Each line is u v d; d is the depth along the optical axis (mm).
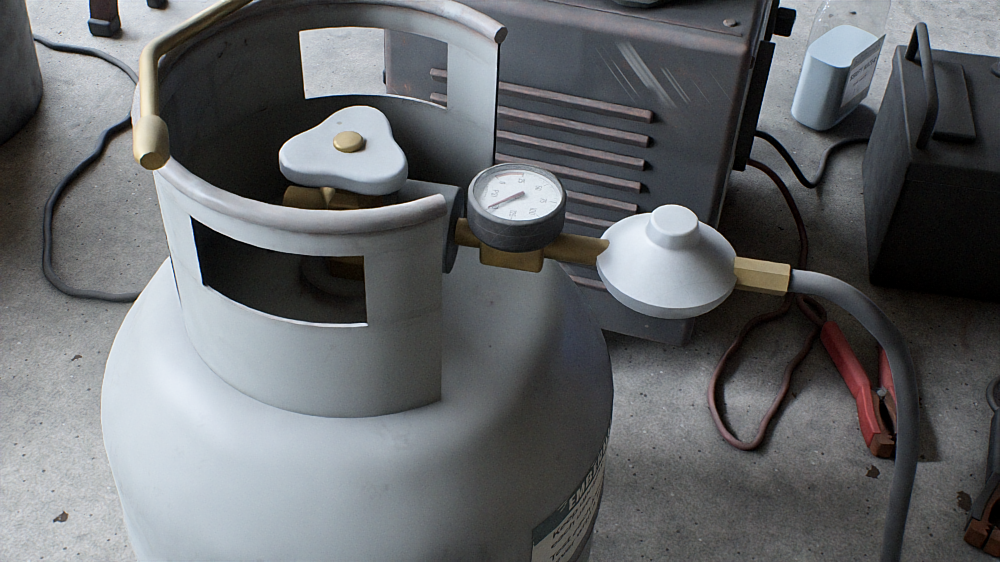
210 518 609
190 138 639
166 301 661
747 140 909
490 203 600
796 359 1073
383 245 524
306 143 600
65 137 1283
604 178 904
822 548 934
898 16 1537
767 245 1197
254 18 639
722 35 814
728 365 1074
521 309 662
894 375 639
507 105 890
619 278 598
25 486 948
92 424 996
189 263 571
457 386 619
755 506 961
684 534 938
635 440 1006
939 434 1024
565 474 648
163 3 1492
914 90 1134
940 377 1073
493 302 661
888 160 1155
